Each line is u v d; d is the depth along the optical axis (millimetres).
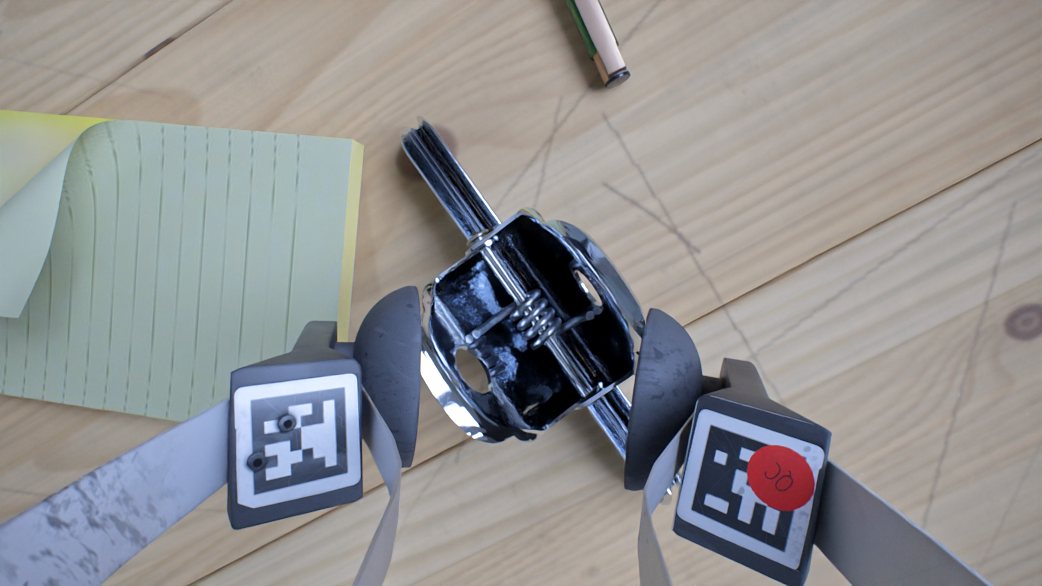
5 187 187
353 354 111
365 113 181
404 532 187
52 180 163
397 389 100
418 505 186
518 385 129
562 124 174
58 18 192
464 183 165
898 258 165
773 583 174
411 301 109
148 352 184
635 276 174
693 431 86
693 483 85
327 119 183
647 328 107
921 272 164
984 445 164
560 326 135
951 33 160
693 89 169
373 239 183
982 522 166
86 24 191
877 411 167
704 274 172
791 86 166
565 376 155
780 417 79
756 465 80
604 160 173
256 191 176
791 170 167
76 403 188
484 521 184
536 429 124
